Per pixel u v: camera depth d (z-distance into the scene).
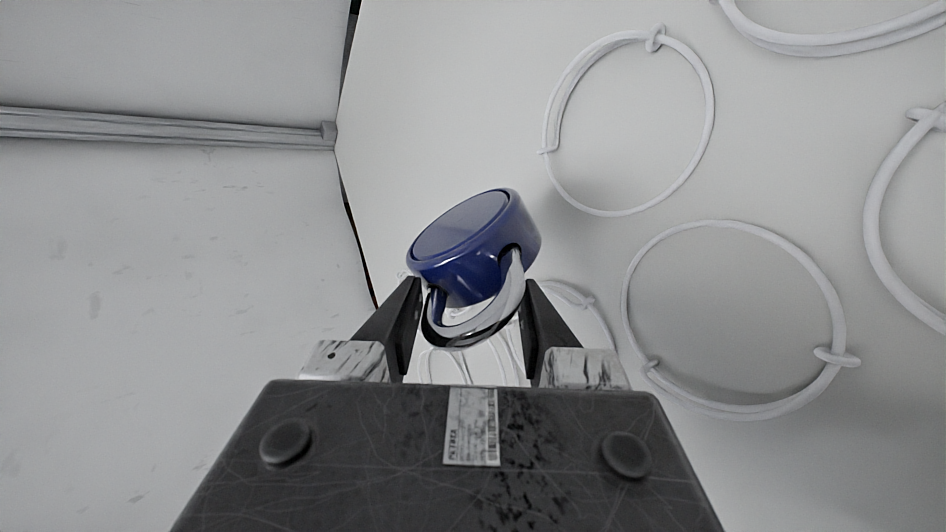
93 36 0.297
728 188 0.113
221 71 0.358
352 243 0.460
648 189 0.135
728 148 0.112
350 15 0.504
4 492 0.247
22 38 0.280
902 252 0.086
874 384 0.093
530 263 0.110
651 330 0.142
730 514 0.128
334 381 0.054
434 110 0.254
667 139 0.126
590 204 0.157
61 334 0.296
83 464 0.269
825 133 0.093
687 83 0.118
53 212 0.326
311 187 0.465
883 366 0.091
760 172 0.106
